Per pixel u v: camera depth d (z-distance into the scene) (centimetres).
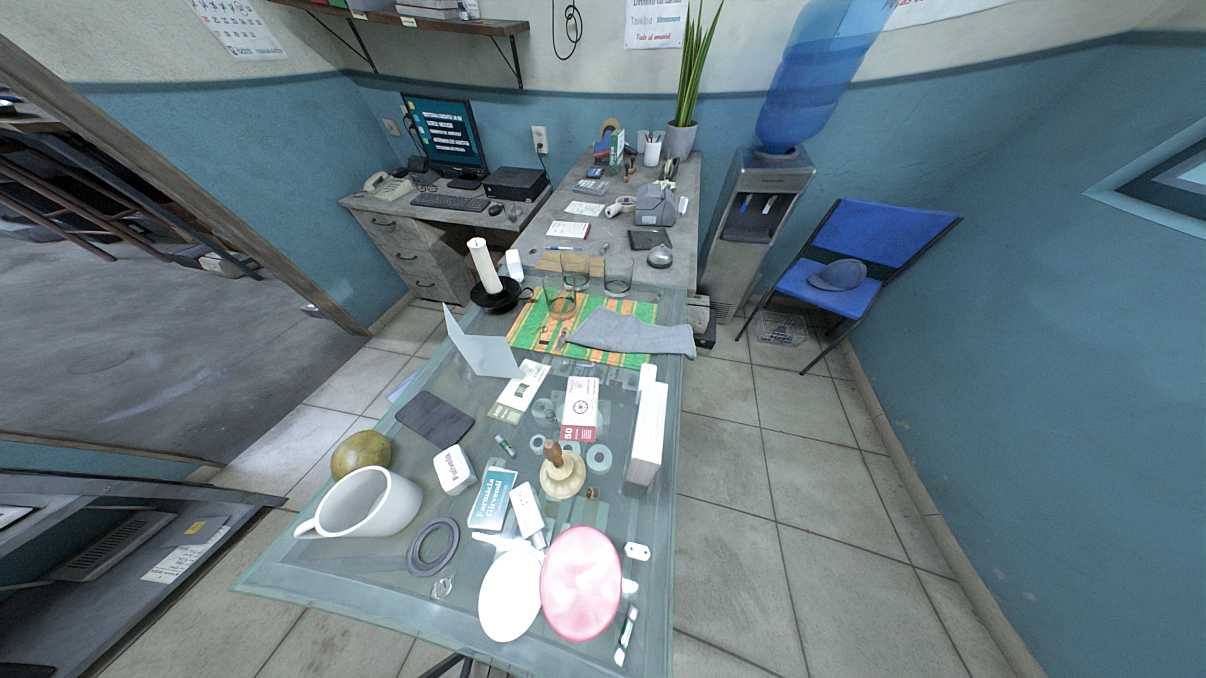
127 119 114.2
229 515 124.4
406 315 212.2
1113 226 100.8
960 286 129.0
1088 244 103.4
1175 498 85.0
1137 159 102.3
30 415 168.6
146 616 116.8
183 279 238.6
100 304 219.8
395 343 194.5
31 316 212.2
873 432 149.0
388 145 189.1
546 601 28.6
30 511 92.9
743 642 103.1
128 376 181.9
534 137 160.7
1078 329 100.1
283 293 229.2
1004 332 113.5
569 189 123.9
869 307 143.1
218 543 120.0
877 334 160.2
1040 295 108.4
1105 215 102.7
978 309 121.6
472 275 178.2
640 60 131.5
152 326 206.8
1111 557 90.6
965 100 125.3
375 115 179.3
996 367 113.2
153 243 267.9
